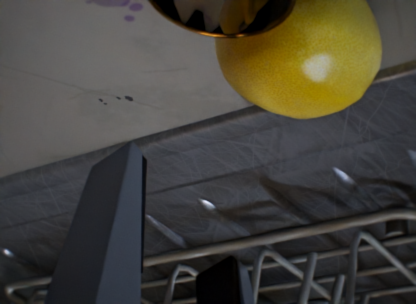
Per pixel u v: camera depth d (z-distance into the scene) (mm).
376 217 516
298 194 547
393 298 647
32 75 474
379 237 579
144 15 422
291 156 501
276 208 565
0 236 656
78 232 146
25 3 425
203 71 452
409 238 533
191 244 623
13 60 465
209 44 433
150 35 434
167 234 609
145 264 608
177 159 520
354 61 351
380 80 432
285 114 368
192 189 559
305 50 341
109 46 445
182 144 503
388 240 541
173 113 486
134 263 138
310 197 548
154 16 421
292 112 364
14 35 447
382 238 579
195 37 430
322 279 596
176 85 465
